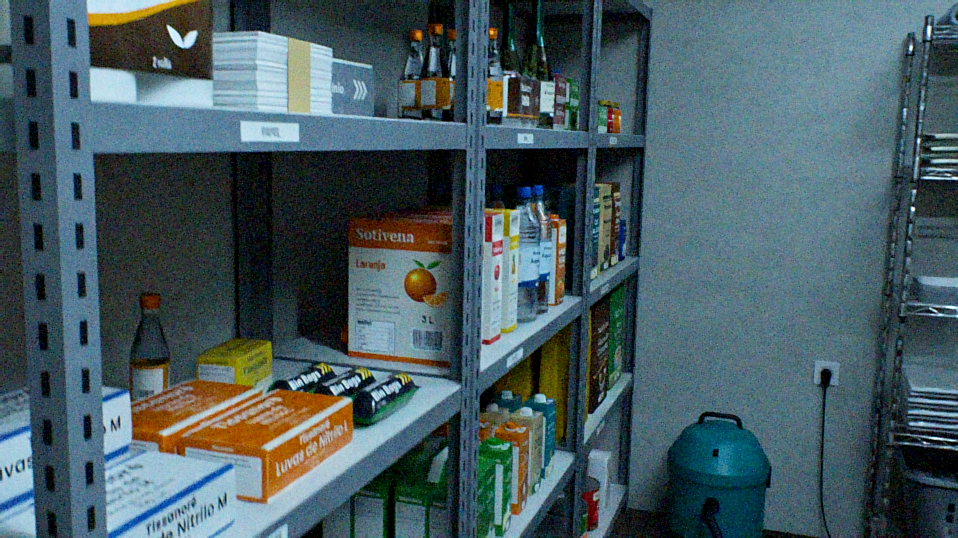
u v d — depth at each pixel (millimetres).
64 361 683
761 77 3160
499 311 1906
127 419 1012
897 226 3040
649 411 3447
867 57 3040
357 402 1316
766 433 3310
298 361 1726
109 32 749
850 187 3109
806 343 3223
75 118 676
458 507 1624
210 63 884
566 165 3433
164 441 1073
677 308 3361
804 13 3087
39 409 698
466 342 1556
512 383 2654
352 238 1707
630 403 3445
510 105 1866
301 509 1050
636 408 3462
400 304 1690
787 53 3122
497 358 1754
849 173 3104
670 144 3293
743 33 3161
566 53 3378
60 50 658
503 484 1969
